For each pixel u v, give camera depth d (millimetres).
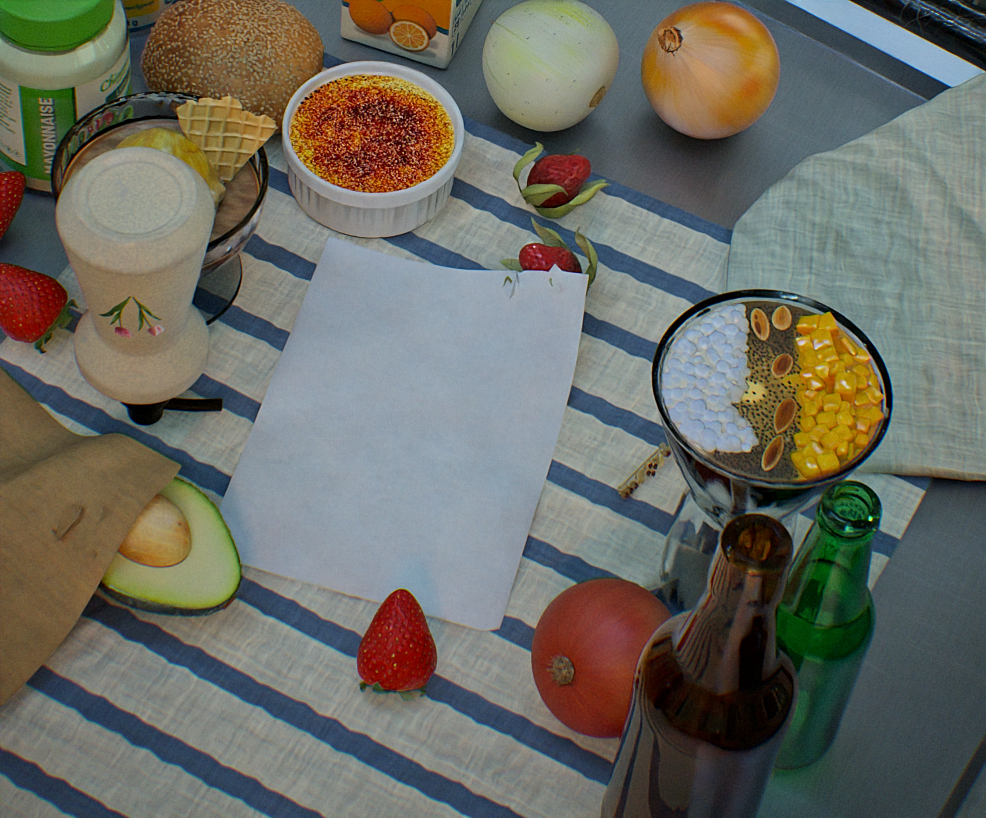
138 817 1163
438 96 1423
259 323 1356
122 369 1241
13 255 1376
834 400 1138
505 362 1344
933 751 1218
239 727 1198
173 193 1188
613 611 1174
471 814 1177
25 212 1396
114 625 1229
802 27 1532
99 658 1216
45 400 1313
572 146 1458
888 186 1426
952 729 1226
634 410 1338
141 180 1192
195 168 1304
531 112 1419
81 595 1203
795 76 1508
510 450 1314
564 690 1176
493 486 1294
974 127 1460
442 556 1262
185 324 1246
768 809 1191
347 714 1207
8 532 1222
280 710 1206
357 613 1245
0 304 1314
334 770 1187
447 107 1418
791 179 1423
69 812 1161
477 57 1498
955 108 1467
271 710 1205
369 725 1204
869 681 1241
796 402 1146
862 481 1318
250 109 1416
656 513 1296
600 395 1343
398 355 1347
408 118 1414
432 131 1409
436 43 1473
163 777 1177
